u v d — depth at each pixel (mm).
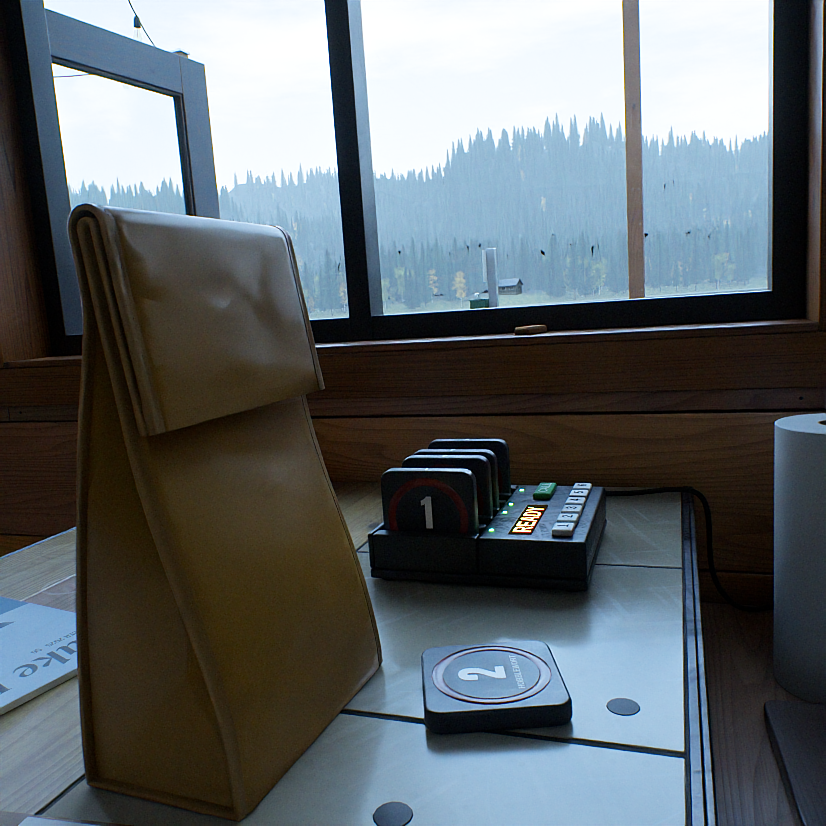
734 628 939
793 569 760
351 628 526
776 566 792
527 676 507
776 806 618
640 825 381
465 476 707
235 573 428
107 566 434
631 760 434
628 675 529
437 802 409
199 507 422
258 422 491
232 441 463
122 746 445
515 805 402
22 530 1433
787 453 752
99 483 421
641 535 825
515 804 403
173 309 410
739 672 833
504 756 446
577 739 459
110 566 435
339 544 534
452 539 703
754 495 990
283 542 473
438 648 557
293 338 518
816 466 725
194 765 427
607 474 1049
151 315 394
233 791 399
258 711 421
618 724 470
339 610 513
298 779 437
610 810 393
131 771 442
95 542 427
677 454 1014
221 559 422
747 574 1010
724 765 675
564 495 821
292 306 522
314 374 537
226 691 403
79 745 488
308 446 539
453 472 711
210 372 430
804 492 738
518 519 743
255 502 465
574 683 523
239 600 424
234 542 435
